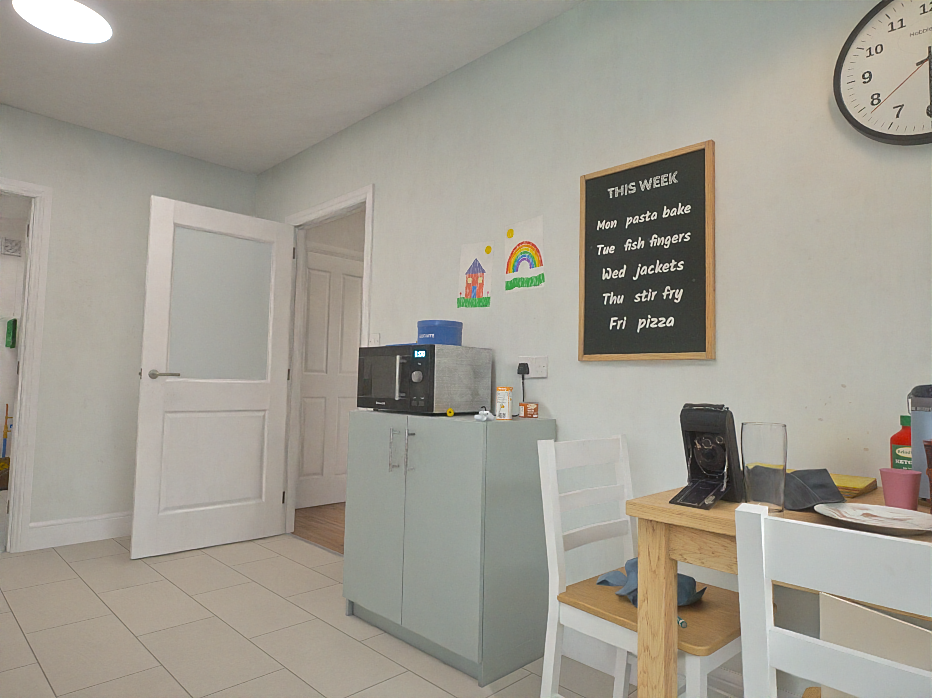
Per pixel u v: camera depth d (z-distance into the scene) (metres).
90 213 3.520
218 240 3.483
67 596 2.596
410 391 2.257
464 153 2.699
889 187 1.529
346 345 4.776
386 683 1.909
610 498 1.721
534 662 2.076
